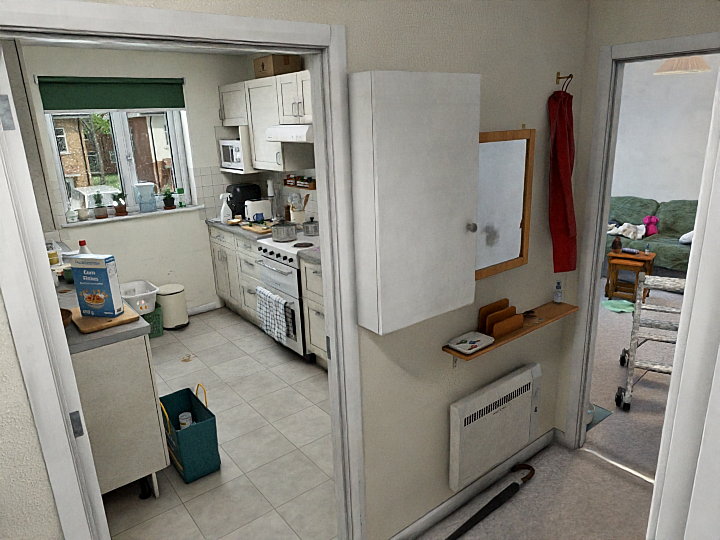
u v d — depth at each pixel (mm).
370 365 1882
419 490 2226
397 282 1675
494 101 2003
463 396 2284
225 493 2568
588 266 2504
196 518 2413
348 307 1738
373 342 1867
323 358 3634
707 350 405
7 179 1091
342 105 1554
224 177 4909
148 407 2428
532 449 2751
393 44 1645
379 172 1532
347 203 1643
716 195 378
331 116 1556
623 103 5898
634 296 4760
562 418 2826
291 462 2783
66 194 4253
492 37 1921
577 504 2414
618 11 2170
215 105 4712
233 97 4497
